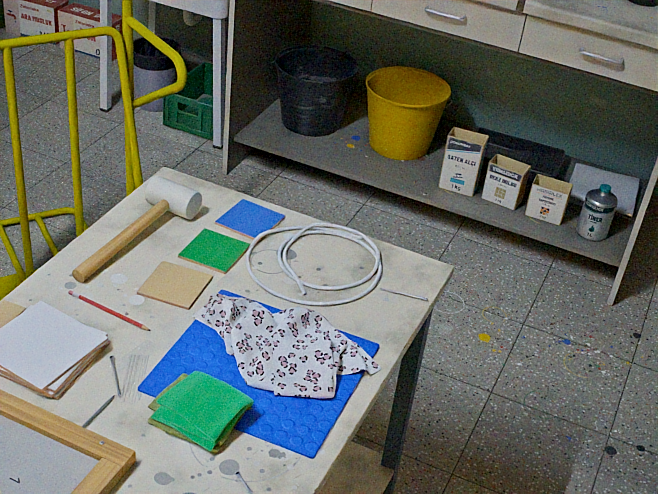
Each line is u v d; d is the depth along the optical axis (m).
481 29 2.736
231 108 3.271
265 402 1.514
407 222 3.296
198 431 1.427
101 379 1.525
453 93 3.574
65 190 3.249
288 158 3.552
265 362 1.560
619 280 2.973
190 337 1.616
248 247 1.834
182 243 1.830
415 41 3.528
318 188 3.410
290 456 1.436
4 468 1.349
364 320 1.703
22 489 1.324
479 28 2.737
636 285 3.136
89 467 1.367
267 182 3.409
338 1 2.879
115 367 1.549
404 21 2.845
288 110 3.379
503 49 2.761
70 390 1.499
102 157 3.436
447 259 3.148
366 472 2.140
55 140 3.498
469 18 2.734
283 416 1.494
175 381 1.520
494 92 3.503
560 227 3.110
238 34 3.131
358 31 3.604
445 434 2.528
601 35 2.599
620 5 2.651
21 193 2.454
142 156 3.466
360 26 3.590
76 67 3.970
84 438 1.393
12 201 3.173
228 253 1.808
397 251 1.877
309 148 3.349
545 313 2.974
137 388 1.517
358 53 3.653
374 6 2.838
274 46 3.425
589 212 3.020
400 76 3.413
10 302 1.638
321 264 1.820
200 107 3.529
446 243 3.219
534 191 3.084
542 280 3.108
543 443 2.536
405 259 1.859
